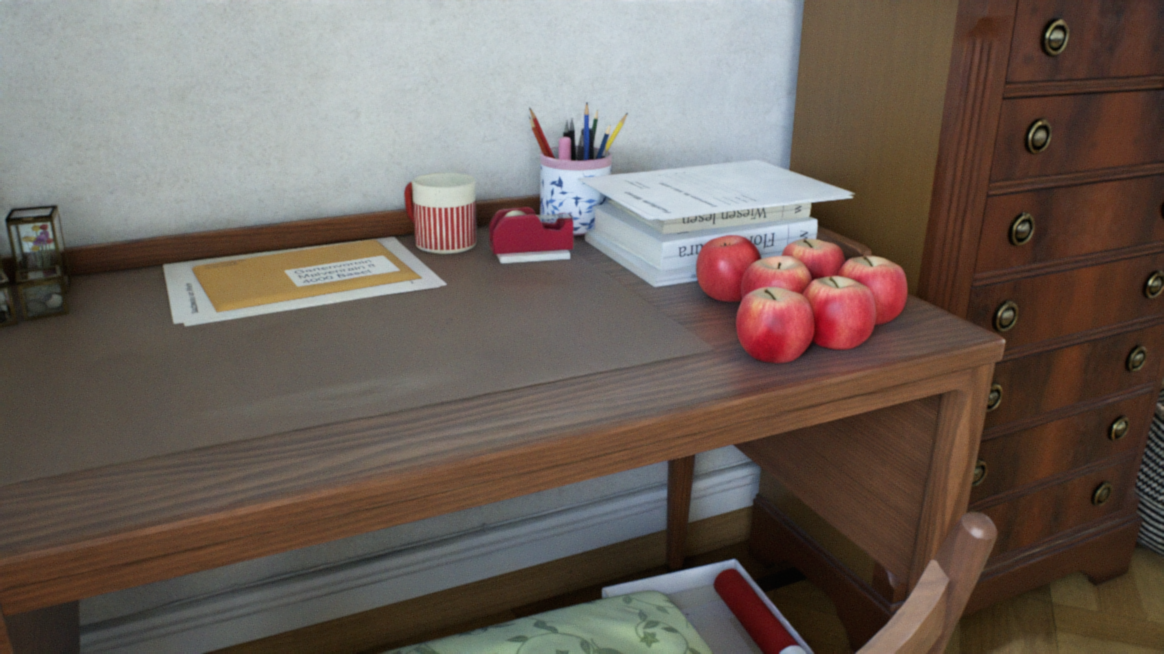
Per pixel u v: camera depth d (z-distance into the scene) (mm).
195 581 1502
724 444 928
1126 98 1415
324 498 750
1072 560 1782
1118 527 1821
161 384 908
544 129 1498
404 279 1173
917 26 1348
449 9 1369
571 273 1215
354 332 1031
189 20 1226
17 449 790
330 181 1380
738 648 1414
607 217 1307
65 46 1173
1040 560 1727
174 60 1234
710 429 904
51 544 676
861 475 1273
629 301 1130
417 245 1291
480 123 1449
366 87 1356
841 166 1539
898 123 1412
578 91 1500
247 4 1250
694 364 978
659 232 1225
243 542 742
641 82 1543
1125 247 1541
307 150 1350
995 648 1694
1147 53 1402
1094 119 1398
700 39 1562
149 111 1242
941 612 595
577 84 1496
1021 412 1564
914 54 1362
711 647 1416
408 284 1163
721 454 1902
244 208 1340
